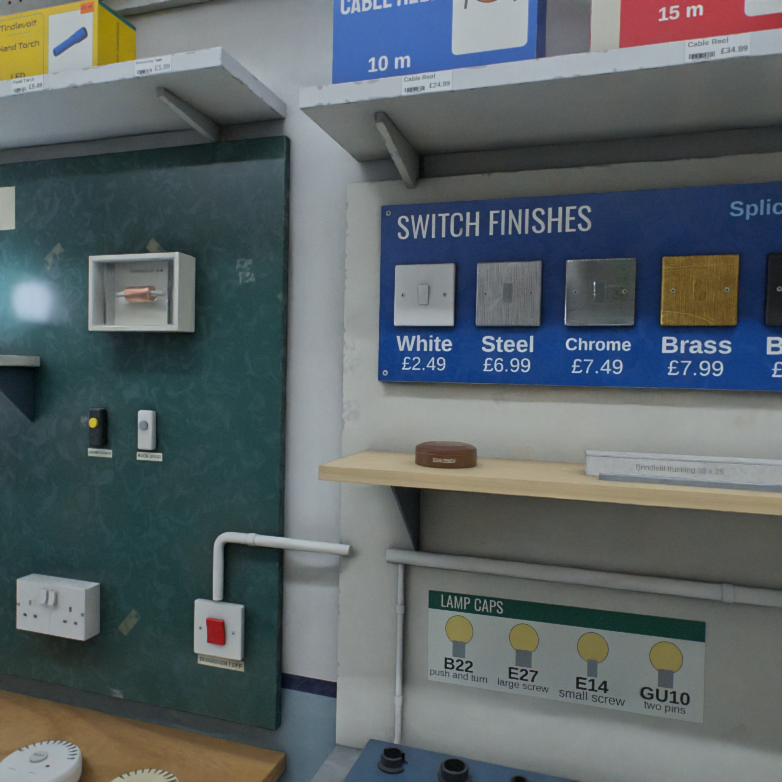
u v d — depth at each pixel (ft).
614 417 2.732
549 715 2.839
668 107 2.422
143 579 3.484
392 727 3.065
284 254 3.197
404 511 2.750
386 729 3.074
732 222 2.535
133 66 2.812
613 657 2.751
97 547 3.573
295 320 3.249
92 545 3.584
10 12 3.686
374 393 3.058
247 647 3.296
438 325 2.883
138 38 3.502
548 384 2.763
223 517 3.324
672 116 2.504
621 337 2.670
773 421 2.550
